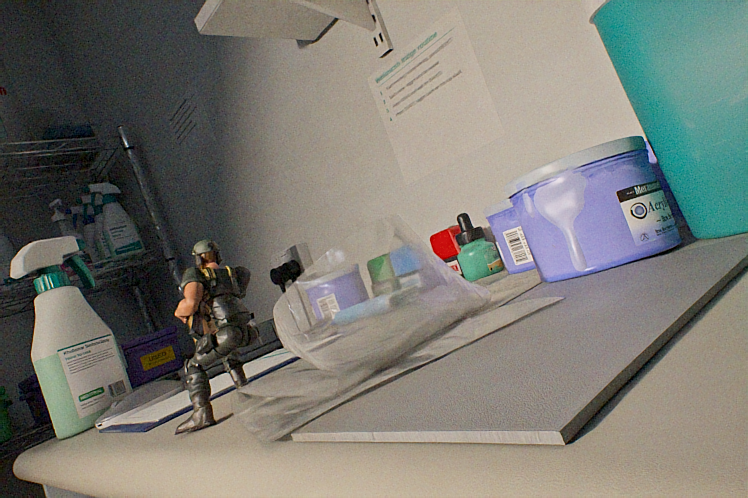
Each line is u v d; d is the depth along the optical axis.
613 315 0.219
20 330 1.647
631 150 0.346
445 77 0.807
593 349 0.182
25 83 1.854
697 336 0.172
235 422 0.317
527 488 0.120
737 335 0.162
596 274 0.339
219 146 1.331
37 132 1.831
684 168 0.335
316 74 1.014
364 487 0.160
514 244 0.538
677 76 0.323
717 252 0.273
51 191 1.803
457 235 0.675
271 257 1.224
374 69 0.907
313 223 1.130
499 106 0.756
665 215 0.348
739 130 0.309
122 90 1.659
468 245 0.668
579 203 0.343
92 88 1.824
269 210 1.239
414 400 0.200
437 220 0.884
